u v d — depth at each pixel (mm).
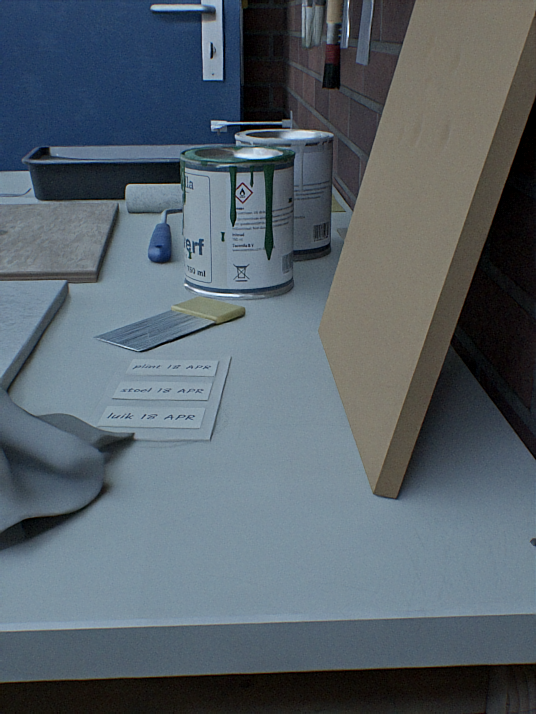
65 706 443
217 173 763
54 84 2168
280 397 590
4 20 2141
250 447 521
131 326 719
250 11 2315
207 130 2137
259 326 728
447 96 497
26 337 660
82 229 1010
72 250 917
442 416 562
